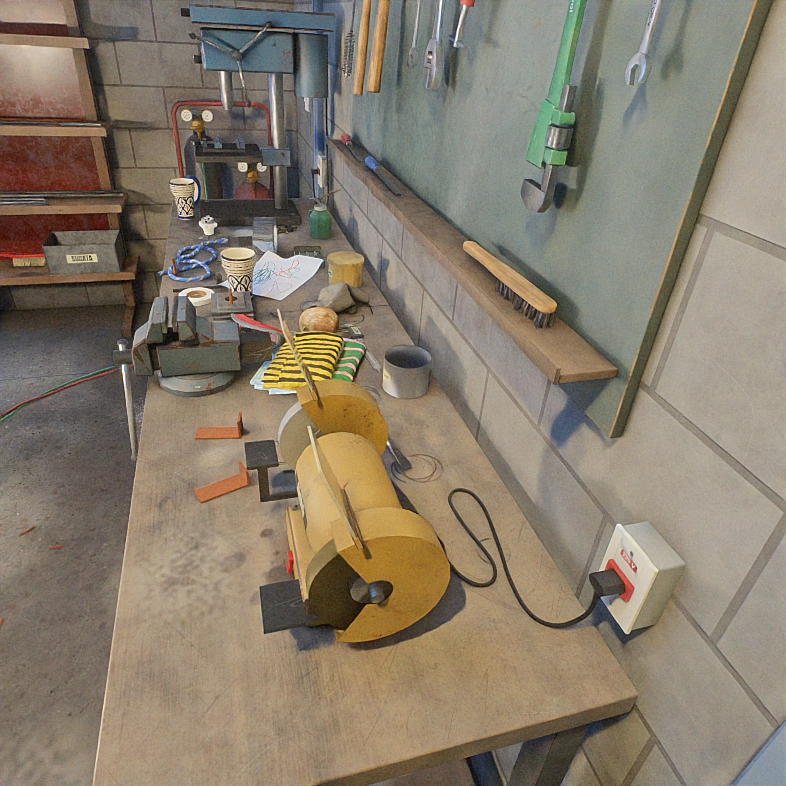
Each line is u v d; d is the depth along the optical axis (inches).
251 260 59.22
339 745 24.83
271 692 26.61
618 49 25.28
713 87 20.73
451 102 43.26
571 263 30.36
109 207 110.94
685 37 21.71
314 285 67.11
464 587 32.19
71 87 112.08
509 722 26.06
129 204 127.42
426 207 49.65
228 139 125.66
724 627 23.81
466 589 32.08
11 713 58.24
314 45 76.03
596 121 27.21
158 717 25.39
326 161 94.00
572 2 25.75
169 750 24.29
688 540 25.28
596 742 34.21
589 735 34.90
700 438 24.02
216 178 115.48
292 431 32.77
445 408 47.11
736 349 21.85
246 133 125.97
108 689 26.30
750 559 22.21
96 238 123.43
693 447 24.45
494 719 26.14
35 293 132.27
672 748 27.70
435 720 25.95
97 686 61.02
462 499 38.16
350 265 65.14
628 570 26.71
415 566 24.74
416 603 26.23
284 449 33.31
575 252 29.91
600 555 31.86
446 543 34.85
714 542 23.86
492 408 43.59
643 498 27.89
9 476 86.95
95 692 60.48
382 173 57.68
